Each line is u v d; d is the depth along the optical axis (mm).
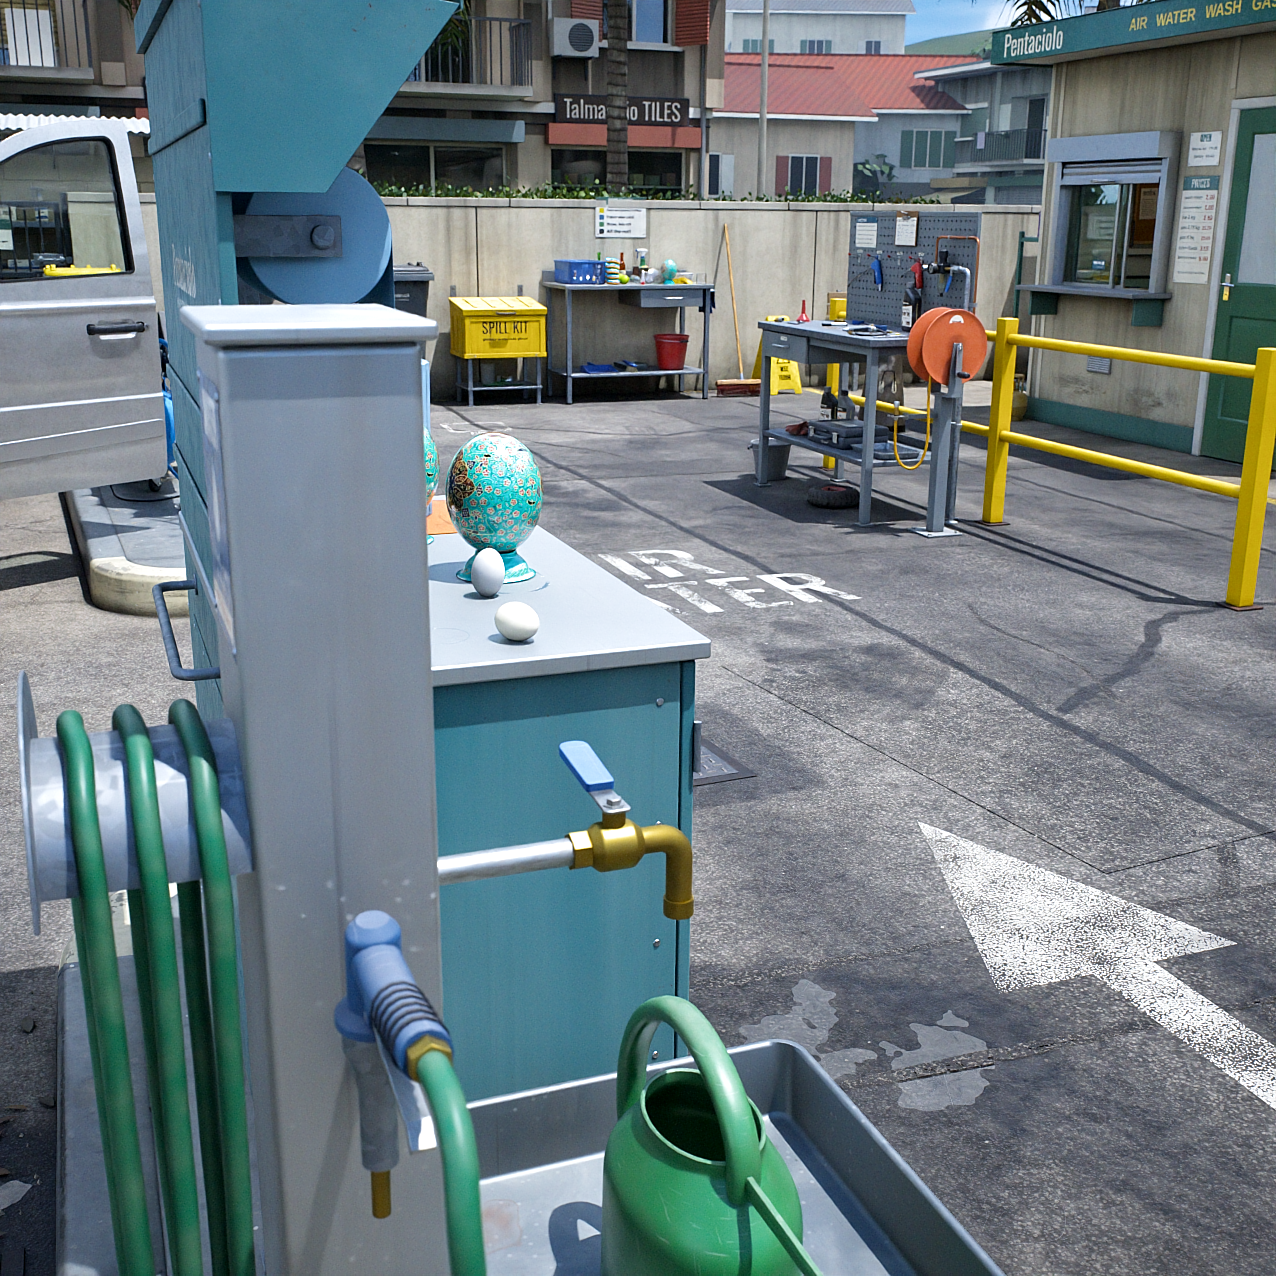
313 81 1317
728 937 2897
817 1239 1379
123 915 2646
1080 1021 2602
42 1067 2435
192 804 903
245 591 868
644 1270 1167
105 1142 1080
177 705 955
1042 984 2726
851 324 7395
